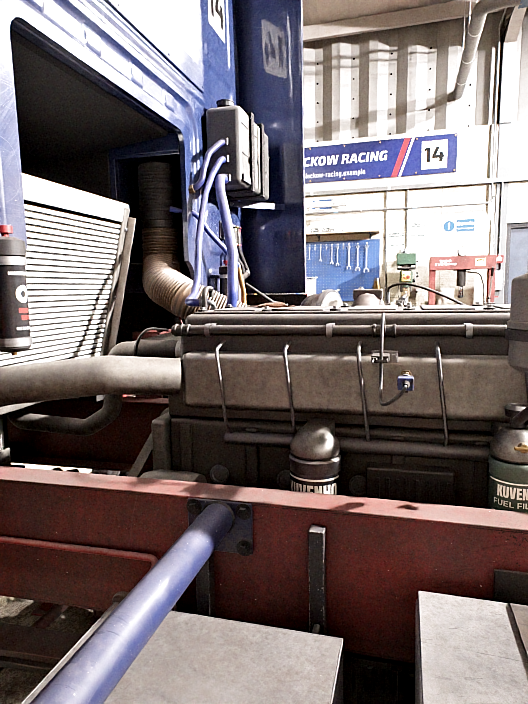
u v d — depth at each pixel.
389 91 6.724
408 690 1.165
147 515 1.056
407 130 6.644
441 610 0.835
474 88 6.465
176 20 1.717
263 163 2.184
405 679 1.164
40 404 2.105
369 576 0.947
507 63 6.207
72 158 1.915
